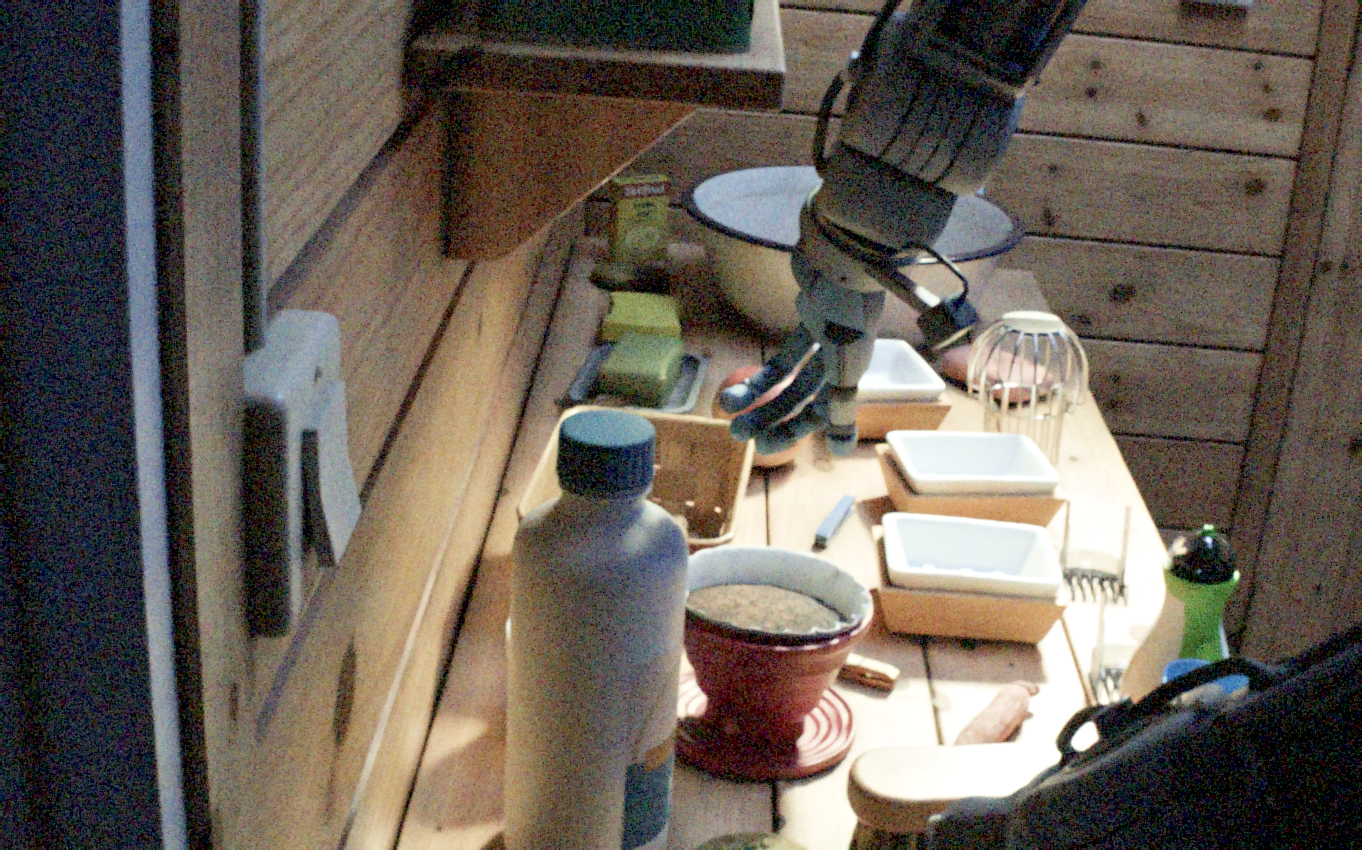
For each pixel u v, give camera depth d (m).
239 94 0.474
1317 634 2.280
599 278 1.799
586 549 0.842
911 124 0.838
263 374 0.524
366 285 0.750
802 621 1.018
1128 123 2.036
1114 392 2.162
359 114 0.704
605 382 1.481
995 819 0.696
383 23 0.737
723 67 0.787
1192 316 2.121
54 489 0.433
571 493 0.848
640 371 1.474
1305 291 2.095
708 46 0.809
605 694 0.860
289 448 0.519
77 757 0.463
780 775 1.007
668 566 0.853
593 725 0.867
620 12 0.804
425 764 1.003
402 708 0.938
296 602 0.541
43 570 0.442
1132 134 2.041
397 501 0.875
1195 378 2.150
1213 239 2.083
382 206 0.772
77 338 0.418
